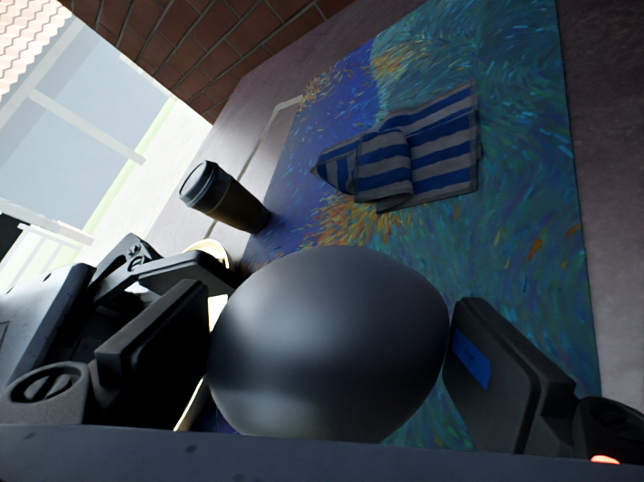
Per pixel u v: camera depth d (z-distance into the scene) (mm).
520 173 215
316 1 712
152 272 140
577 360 151
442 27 362
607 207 176
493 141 242
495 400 71
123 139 10204
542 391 59
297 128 503
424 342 79
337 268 83
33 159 8808
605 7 236
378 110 370
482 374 76
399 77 373
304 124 492
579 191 189
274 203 436
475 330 82
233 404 79
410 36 401
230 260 385
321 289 78
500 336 74
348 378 71
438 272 222
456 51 324
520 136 229
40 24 5996
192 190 353
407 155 280
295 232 367
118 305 156
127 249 179
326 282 80
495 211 215
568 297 165
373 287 80
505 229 204
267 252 387
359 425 74
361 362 71
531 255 187
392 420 77
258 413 75
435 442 175
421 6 419
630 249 161
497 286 191
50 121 8982
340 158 367
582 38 237
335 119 431
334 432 73
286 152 488
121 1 962
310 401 71
